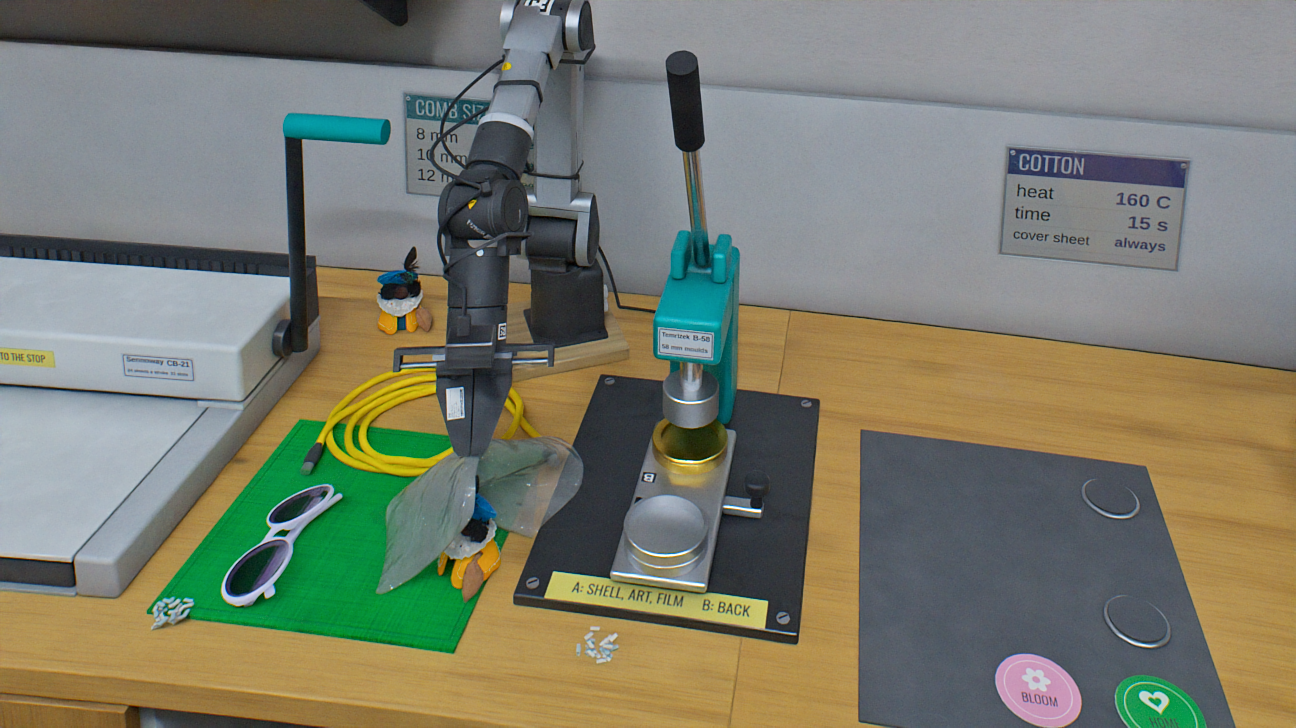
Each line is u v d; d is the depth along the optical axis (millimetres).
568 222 1445
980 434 1351
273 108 1612
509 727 1005
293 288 1354
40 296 1390
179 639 1087
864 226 1527
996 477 1282
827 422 1362
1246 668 1078
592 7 1516
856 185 1512
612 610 1098
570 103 1405
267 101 1610
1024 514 1233
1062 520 1227
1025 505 1245
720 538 1176
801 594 1116
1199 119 1434
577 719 1008
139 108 1643
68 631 1098
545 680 1042
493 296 1151
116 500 1187
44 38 1652
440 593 1122
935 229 1512
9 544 1138
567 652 1068
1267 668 1079
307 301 1436
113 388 1328
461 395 1143
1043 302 1517
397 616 1099
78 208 1704
